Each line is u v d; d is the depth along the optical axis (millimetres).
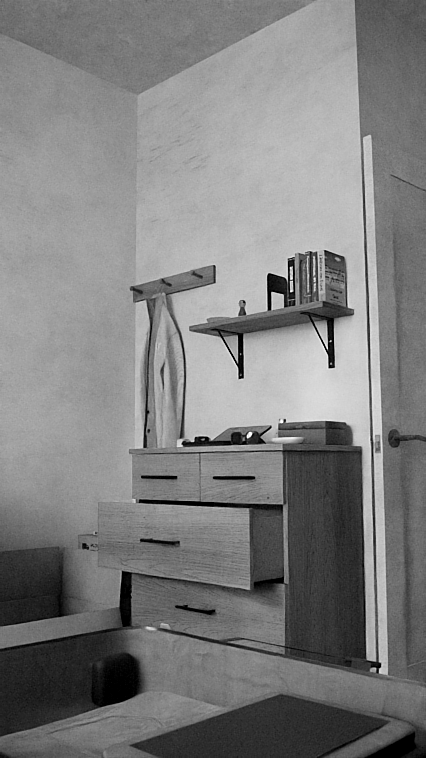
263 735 666
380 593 2361
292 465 2316
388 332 2482
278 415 2892
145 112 3623
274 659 931
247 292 3057
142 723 884
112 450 3378
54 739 823
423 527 2534
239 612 2354
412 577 2464
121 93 3601
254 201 3070
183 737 661
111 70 3441
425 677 2456
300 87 2945
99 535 2626
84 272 3347
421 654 2462
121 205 3541
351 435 2652
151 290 3454
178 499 2589
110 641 1071
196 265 3282
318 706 749
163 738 658
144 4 2940
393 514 2409
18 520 2996
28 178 3168
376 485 2405
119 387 3439
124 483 3413
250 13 3005
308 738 657
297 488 2324
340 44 2821
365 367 2633
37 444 3092
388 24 2974
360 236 2691
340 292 2673
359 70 2767
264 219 3023
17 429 3029
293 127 2954
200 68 3369
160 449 2660
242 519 2167
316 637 2333
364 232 2687
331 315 2693
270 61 3069
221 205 3203
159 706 933
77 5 2940
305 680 896
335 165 2794
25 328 3097
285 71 3007
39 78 3251
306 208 2876
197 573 2276
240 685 965
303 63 2943
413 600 2457
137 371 3506
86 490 3254
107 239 3461
